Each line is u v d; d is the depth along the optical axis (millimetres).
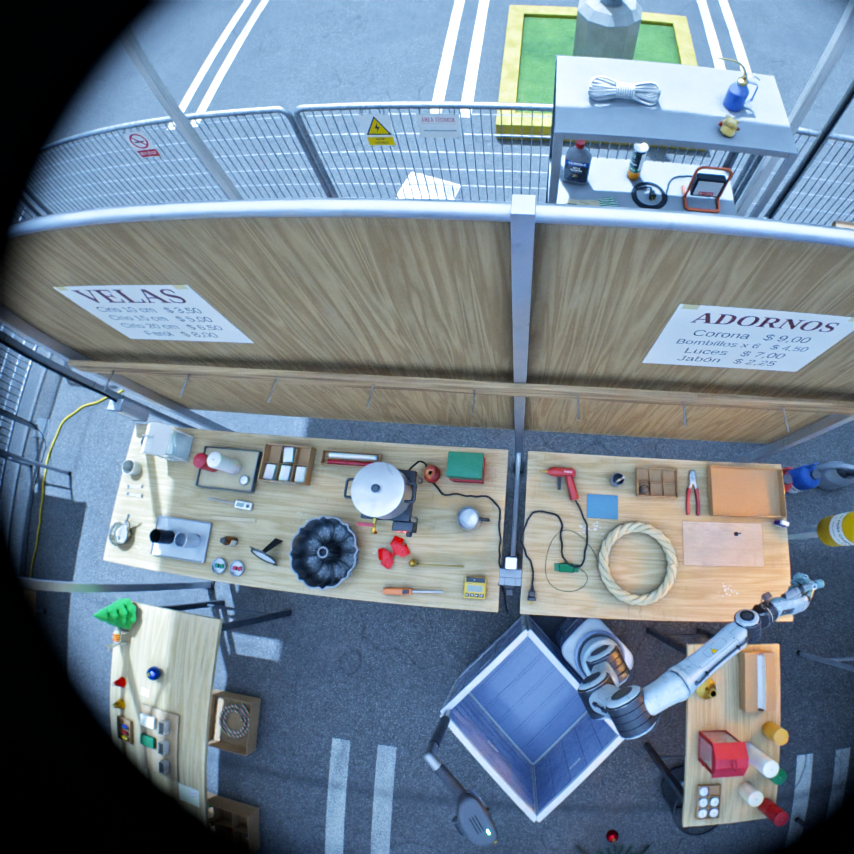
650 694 1129
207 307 1043
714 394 1270
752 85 1660
